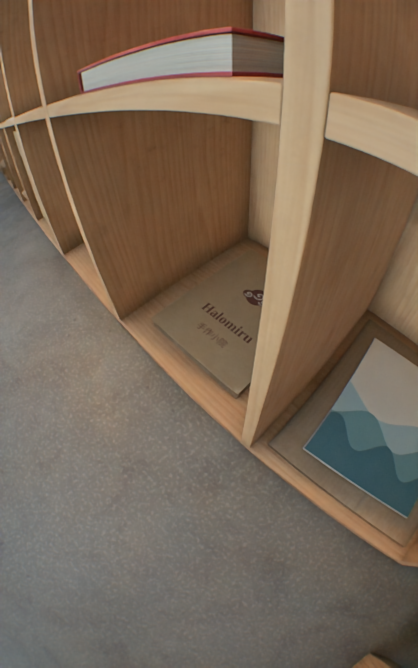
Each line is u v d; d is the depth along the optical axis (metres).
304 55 0.051
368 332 0.462
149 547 0.283
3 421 0.383
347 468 0.321
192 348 0.438
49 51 0.145
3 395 0.415
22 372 0.448
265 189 0.514
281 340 0.154
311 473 0.325
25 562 0.233
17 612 0.161
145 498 0.328
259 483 0.343
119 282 0.445
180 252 0.512
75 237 0.635
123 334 0.501
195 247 0.534
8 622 0.137
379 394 0.385
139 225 0.407
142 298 0.508
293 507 0.318
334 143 0.075
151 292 0.517
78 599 0.212
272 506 0.321
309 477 0.322
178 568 0.265
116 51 0.197
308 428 0.365
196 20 0.215
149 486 0.340
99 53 0.186
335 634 0.177
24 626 0.145
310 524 0.300
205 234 0.532
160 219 0.431
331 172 0.085
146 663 0.149
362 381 0.401
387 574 0.229
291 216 0.098
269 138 0.426
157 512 0.316
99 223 0.353
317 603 0.220
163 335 0.476
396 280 0.418
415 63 0.080
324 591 0.231
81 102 0.146
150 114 0.295
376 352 0.432
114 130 0.278
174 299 0.526
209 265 0.584
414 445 0.327
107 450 0.370
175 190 0.415
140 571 0.258
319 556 0.268
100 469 0.351
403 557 0.231
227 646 0.181
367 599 0.209
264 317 0.152
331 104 0.058
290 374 0.238
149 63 0.115
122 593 0.232
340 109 0.058
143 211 0.396
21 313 0.541
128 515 0.311
